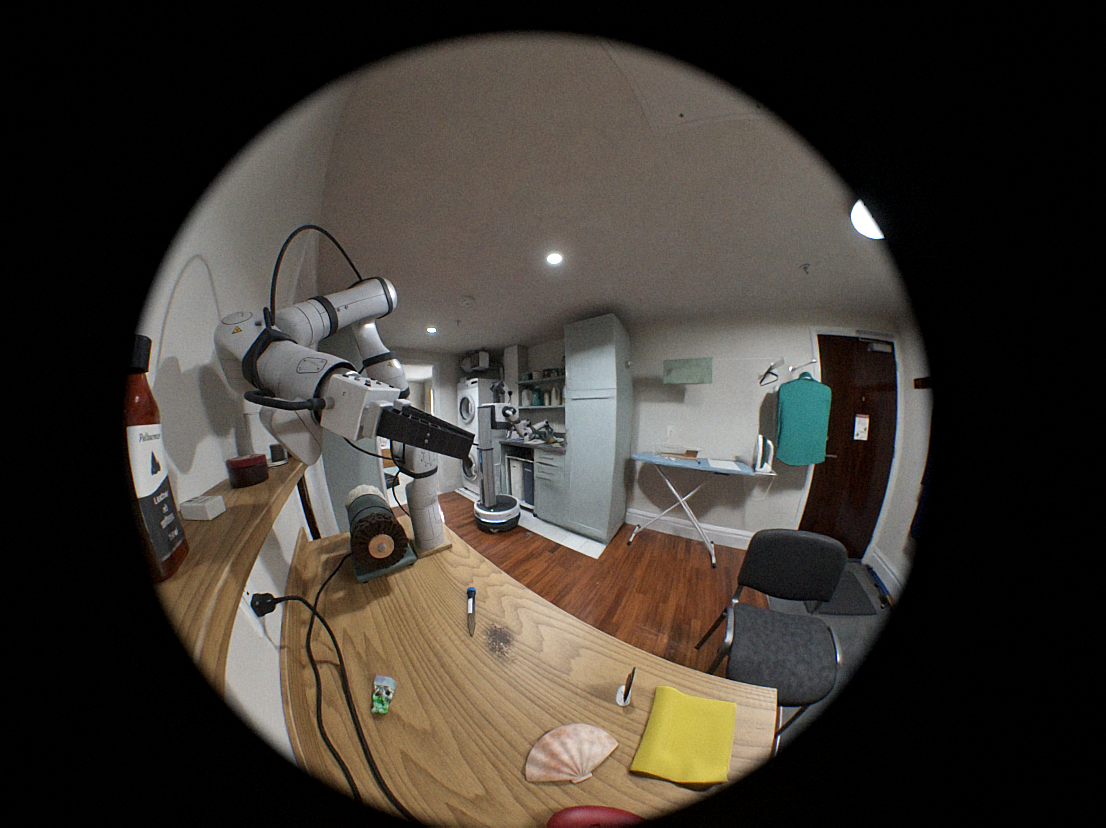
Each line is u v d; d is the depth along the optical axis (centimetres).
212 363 11.0
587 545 178.9
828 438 78.0
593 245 86.6
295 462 26.7
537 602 37.7
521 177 48.0
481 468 207.2
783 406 93.6
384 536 37.1
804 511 91.9
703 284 100.7
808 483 90.6
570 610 108.4
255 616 10.1
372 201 45.7
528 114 22.9
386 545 37.3
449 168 40.7
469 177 46.1
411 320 170.1
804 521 90.9
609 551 166.7
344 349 128.0
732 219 45.0
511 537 197.1
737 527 134.9
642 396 192.7
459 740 10.7
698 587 105.8
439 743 9.7
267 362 11.5
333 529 115.6
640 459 167.4
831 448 76.1
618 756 7.8
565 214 67.0
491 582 43.7
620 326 164.3
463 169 42.2
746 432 129.8
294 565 29.5
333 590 31.8
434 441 17.8
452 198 55.0
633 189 48.2
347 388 14.0
